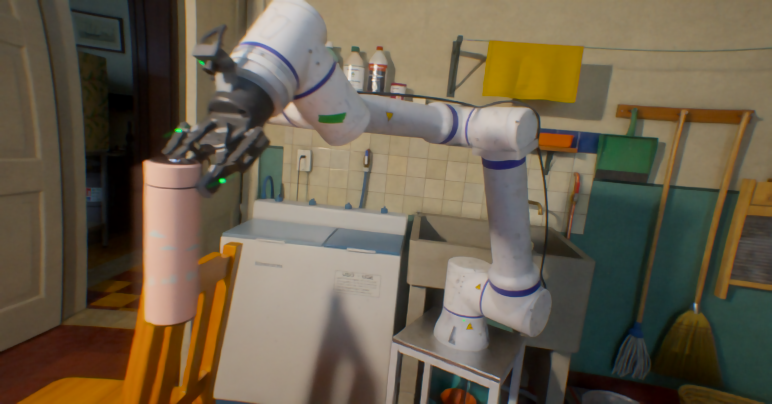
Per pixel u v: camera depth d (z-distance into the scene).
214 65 0.548
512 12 2.134
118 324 2.645
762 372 2.314
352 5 2.194
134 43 3.694
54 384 1.393
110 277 3.312
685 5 2.073
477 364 1.423
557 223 2.278
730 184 2.179
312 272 1.812
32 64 2.298
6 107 2.215
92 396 1.336
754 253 2.157
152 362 0.975
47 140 2.381
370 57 2.226
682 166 2.182
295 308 1.845
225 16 2.029
